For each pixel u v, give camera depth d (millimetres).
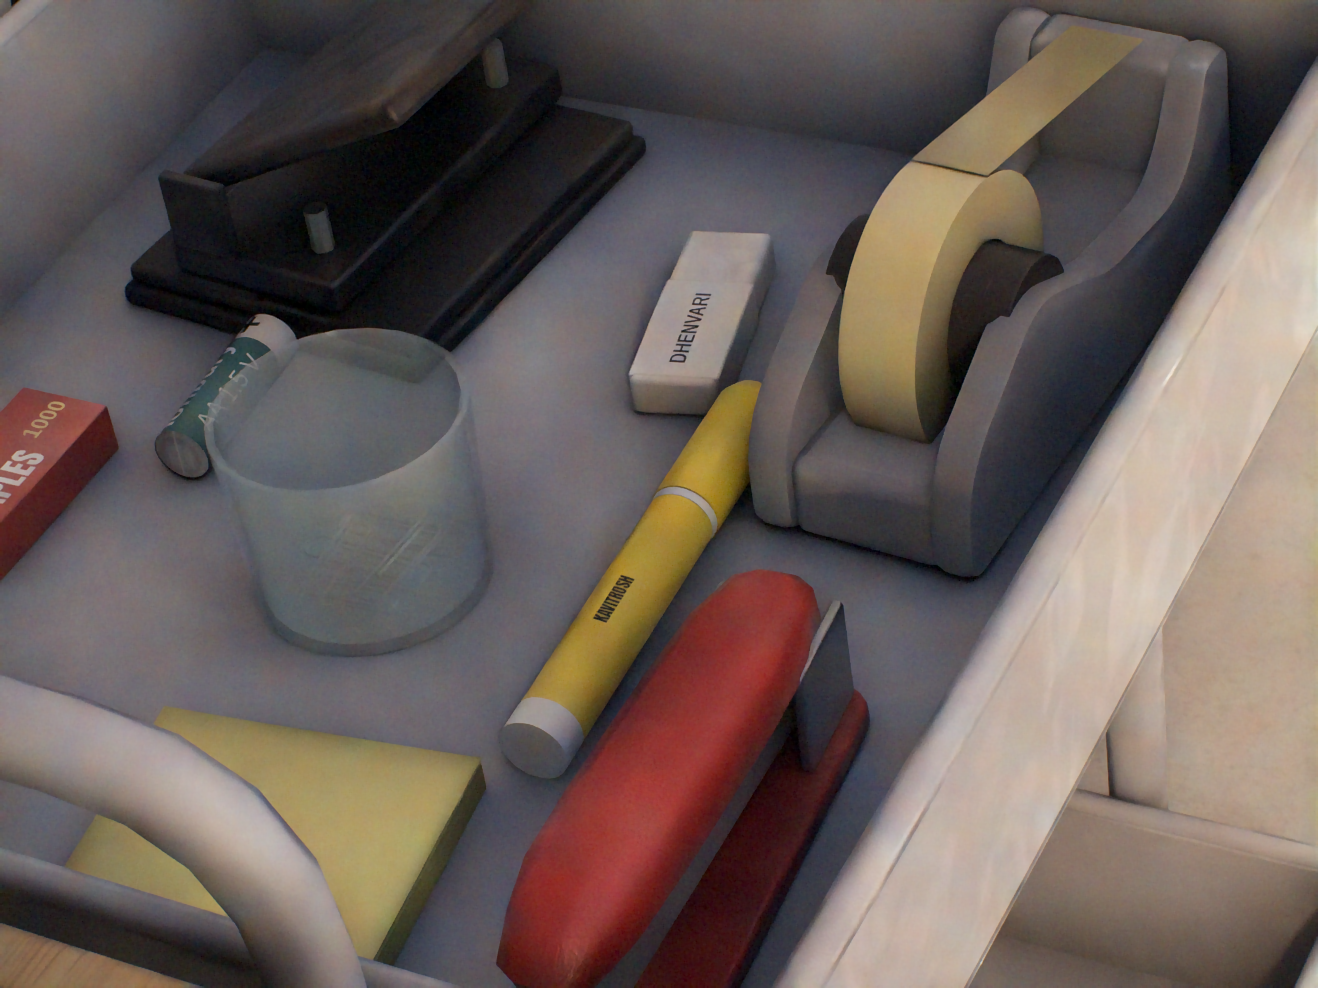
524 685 745
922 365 741
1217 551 1165
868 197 872
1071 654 680
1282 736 1213
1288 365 790
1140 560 711
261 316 840
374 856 696
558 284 860
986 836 654
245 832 554
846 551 765
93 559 799
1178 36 812
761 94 895
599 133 889
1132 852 1018
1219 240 721
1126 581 705
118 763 554
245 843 554
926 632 741
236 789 556
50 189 891
